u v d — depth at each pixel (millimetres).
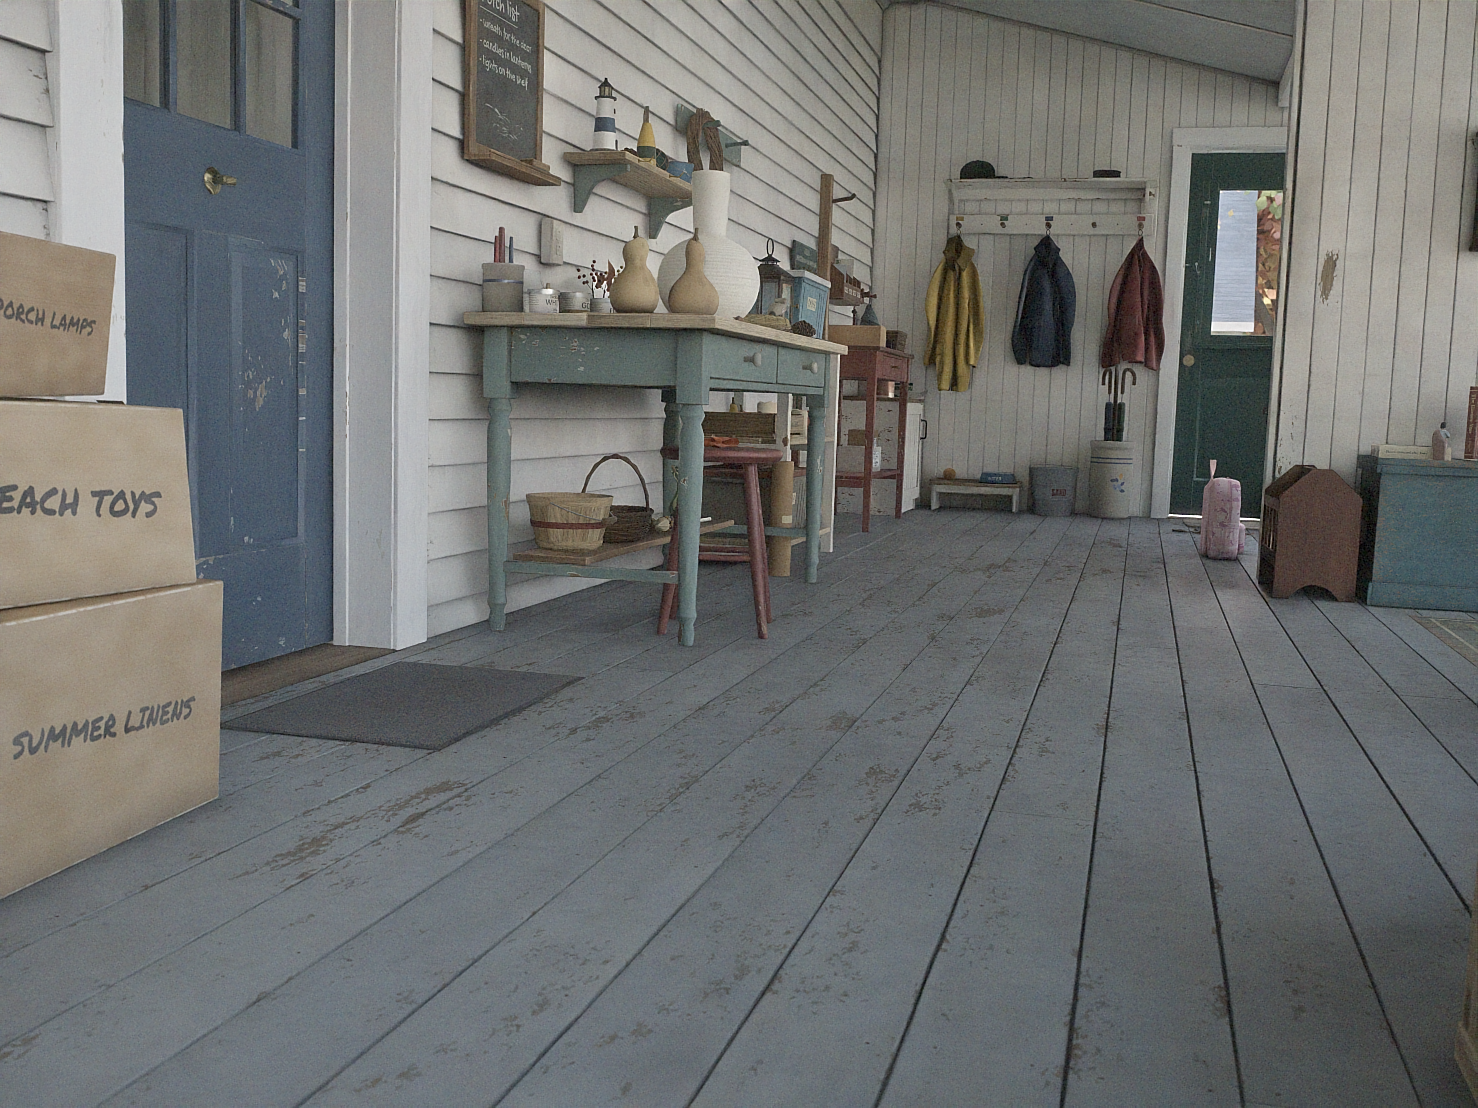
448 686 2772
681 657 3204
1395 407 4869
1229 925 1618
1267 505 4867
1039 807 2081
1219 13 6702
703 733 2479
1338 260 4871
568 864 1761
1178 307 7889
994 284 8165
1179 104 7799
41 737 1619
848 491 7614
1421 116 4756
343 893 1632
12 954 1422
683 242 3595
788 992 1398
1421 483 4412
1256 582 5025
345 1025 1292
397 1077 1196
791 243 6461
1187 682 3093
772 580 4648
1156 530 7170
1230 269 7933
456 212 3354
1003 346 8186
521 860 1771
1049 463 8182
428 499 3304
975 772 2271
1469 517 4384
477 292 3496
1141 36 7525
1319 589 4878
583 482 4221
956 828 1964
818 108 6837
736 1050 1268
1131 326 7851
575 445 4143
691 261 3352
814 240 6941
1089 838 1934
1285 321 4946
